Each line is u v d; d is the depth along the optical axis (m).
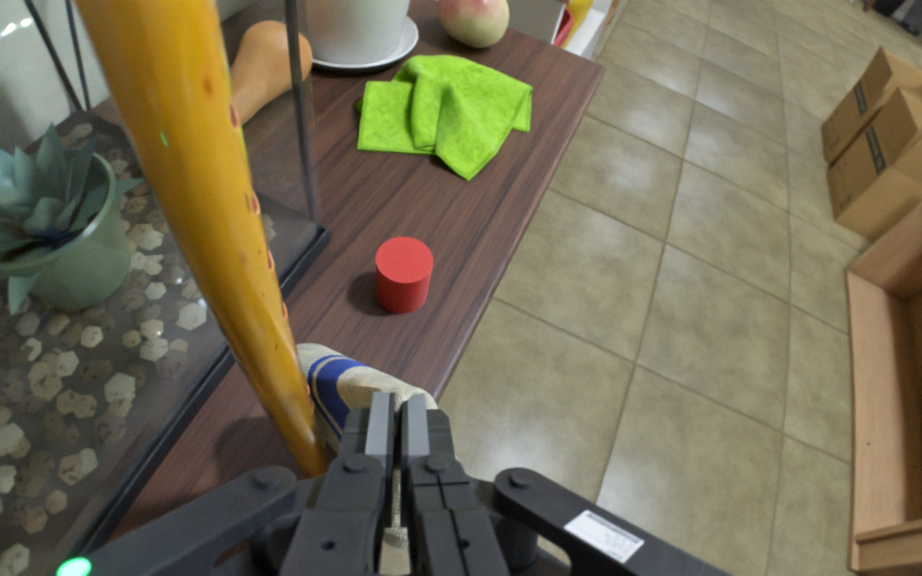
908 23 3.875
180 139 0.065
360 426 0.135
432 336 0.350
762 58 2.438
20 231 0.235
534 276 1.329
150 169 0.069
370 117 0.449
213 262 0.089
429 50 0.545
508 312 1.252
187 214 0.078
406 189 0.421
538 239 1.403
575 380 1.181
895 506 1.109
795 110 2.183
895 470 1.170
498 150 0.469
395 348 0.340
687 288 1.407
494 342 1.198
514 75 0.546
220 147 0.071
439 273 0.380
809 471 1.148
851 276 1.566
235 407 0.297
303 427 0.179
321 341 0.332
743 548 1.015
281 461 0.285
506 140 0.480
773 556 1.013
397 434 0.140
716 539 1.019
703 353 1.291
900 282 1.510
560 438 1.094
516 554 0.104
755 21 2.744
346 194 0.406
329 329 0.338
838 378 1.331
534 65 0.566
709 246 1.522
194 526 0.083
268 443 0.289
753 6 2.902
